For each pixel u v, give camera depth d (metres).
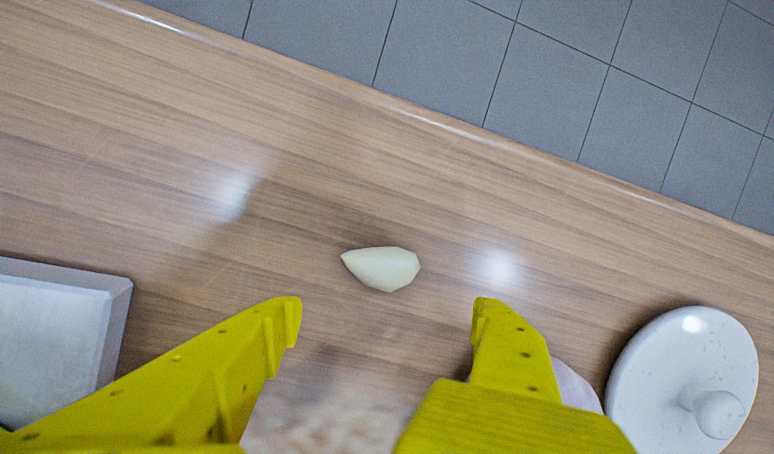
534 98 1.057
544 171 0.145
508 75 1.032
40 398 0.105
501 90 1.034
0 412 0.104
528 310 0.152
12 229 0.111
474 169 0.139
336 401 0.140
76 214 0.114
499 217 0.144
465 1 0.979
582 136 1.105
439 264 0.141
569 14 1.044
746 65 1.191
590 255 0.154
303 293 0.132
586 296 0.157
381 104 0.129
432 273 0.141
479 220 0.142
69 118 0.110
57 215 0.113
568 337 0.158
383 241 0.135
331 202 0.130
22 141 0.109
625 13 1.079
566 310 0.156
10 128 0.108
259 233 0.126
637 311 0.164
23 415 0.105
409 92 0.982
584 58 1.072
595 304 0.158
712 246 0.167
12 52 0.105
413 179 0.134
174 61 0.114
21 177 0.110
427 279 0.141
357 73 0.949
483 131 0.139
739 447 0.189
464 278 0.144
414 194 0.135
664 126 1.159
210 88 0.117
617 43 1.087
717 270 0.170
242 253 0.126
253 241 0.126
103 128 0.113
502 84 1.032
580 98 1.087
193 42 0.114
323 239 0.131
